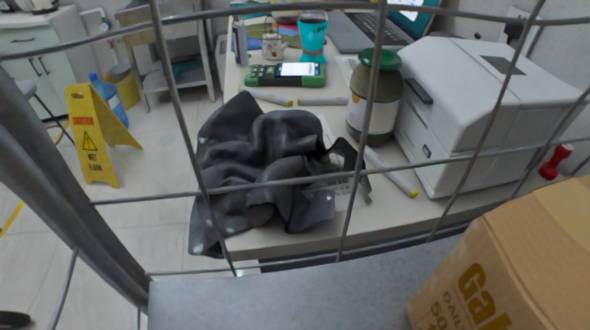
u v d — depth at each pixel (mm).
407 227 379
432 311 190
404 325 233
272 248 358
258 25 857
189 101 2231
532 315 102
